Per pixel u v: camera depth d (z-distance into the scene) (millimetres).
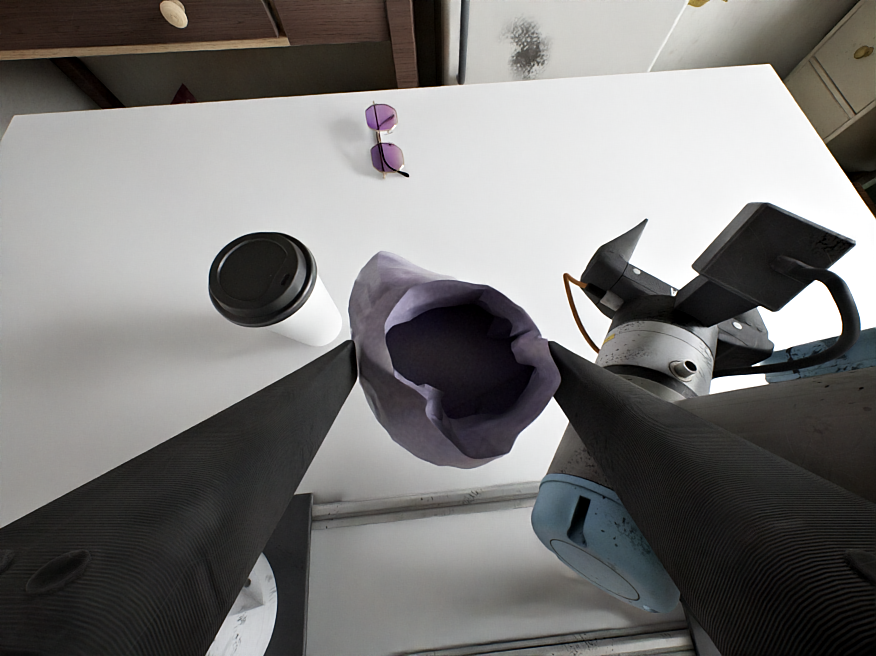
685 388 164
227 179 485
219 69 1042
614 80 559
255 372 382
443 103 540
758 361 218
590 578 148
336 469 346
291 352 391
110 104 1053
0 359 389
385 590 309
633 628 295
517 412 101
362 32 576
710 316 188
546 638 293
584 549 128
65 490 339
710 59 1122
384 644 295
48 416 366
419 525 327
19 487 341
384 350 105
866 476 73
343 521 311
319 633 297
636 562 116
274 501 59
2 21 523
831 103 1035
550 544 150
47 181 485
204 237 449
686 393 163
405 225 455
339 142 510
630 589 126
